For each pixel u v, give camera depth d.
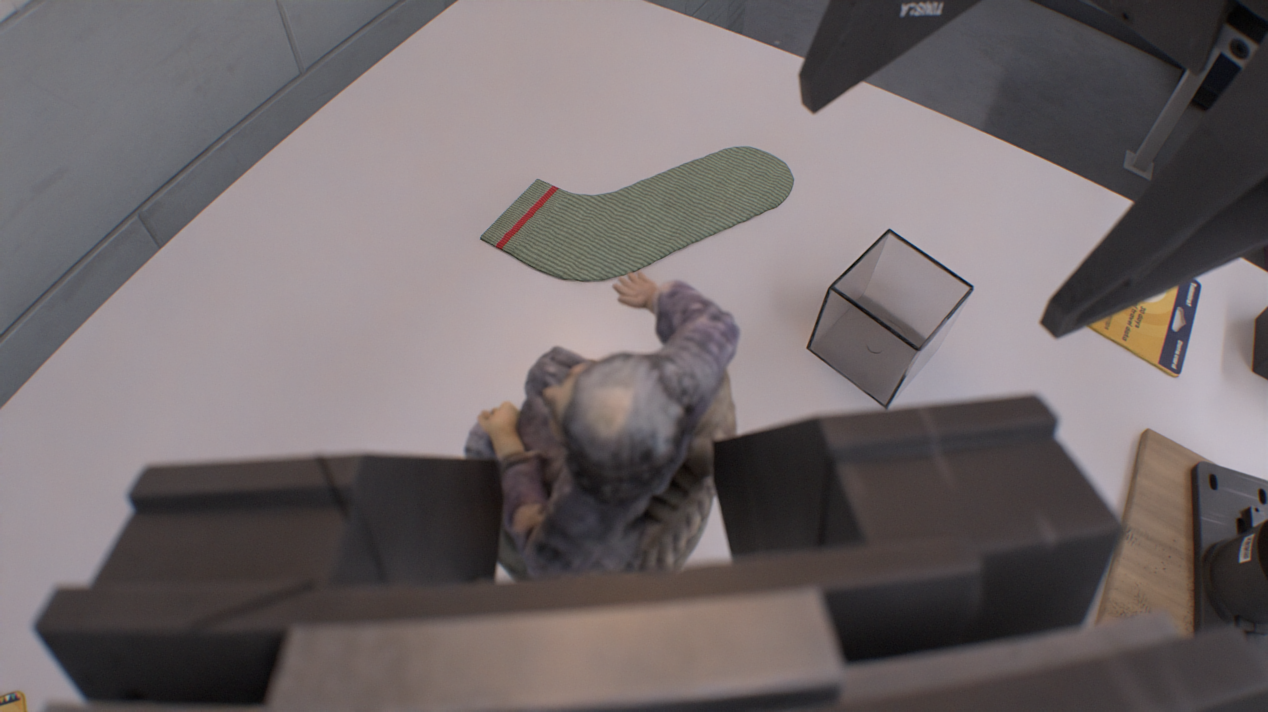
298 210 0.664
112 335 0.589
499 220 0.655
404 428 0.551
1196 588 0.476
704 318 0.164
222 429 0.546
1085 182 0.710
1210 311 0.628
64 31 0.530
